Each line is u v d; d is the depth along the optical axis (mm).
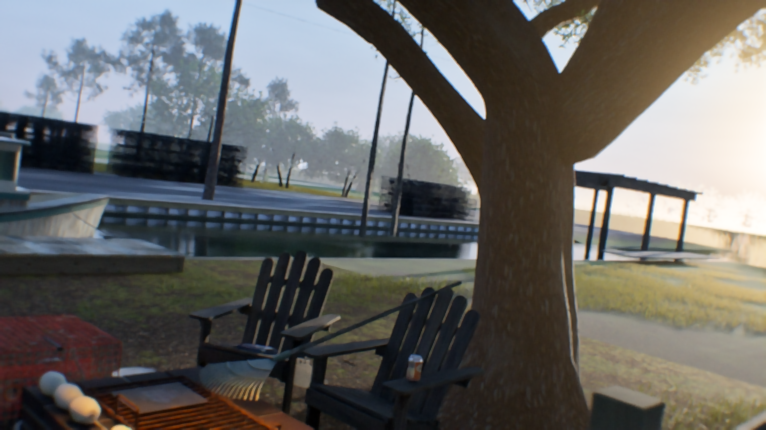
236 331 5856
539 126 4055
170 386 2781
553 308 4122
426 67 5190
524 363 4064
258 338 4390
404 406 3148
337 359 5402
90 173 26943
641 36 3810
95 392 2624
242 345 4076
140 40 39113
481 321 4299
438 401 3522
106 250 7858
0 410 3006
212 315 4007
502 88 4048
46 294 6279
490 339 4186
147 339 5252
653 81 3811
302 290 4464
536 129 4058
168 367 4644
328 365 5191
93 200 10051
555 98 4199
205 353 3955
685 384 6118
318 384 3511
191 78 32072
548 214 4117
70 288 6660
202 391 2790
